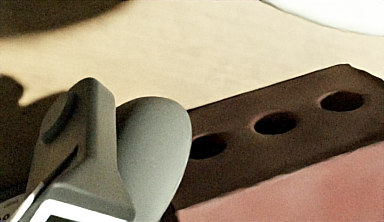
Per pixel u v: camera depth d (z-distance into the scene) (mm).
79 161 78
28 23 126
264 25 142
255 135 120
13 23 125
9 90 130
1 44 126
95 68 134
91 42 131
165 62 139
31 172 94
